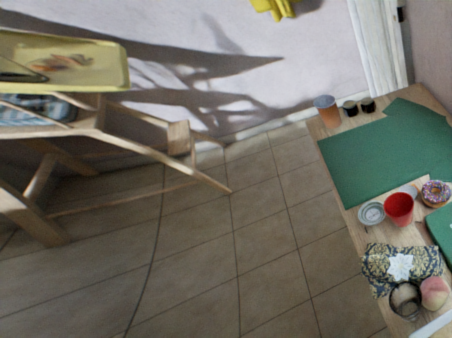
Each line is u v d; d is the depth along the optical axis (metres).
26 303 1.714
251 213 1.943
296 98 2.417
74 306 1.675
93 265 1.790
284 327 1.498
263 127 2.429
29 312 1.688
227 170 2.191
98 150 2.130
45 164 1.943
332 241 1.797
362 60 2.349
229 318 1.542
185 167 1.849
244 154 2.294
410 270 0.848
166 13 1.803
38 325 1.649
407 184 1.081
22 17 1.757
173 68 1.947
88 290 1.712
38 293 1.735
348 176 1.108
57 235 1.842
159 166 2.231
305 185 2.081
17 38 1.700
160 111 2.070
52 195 2.094
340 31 2.237
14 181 2.044
